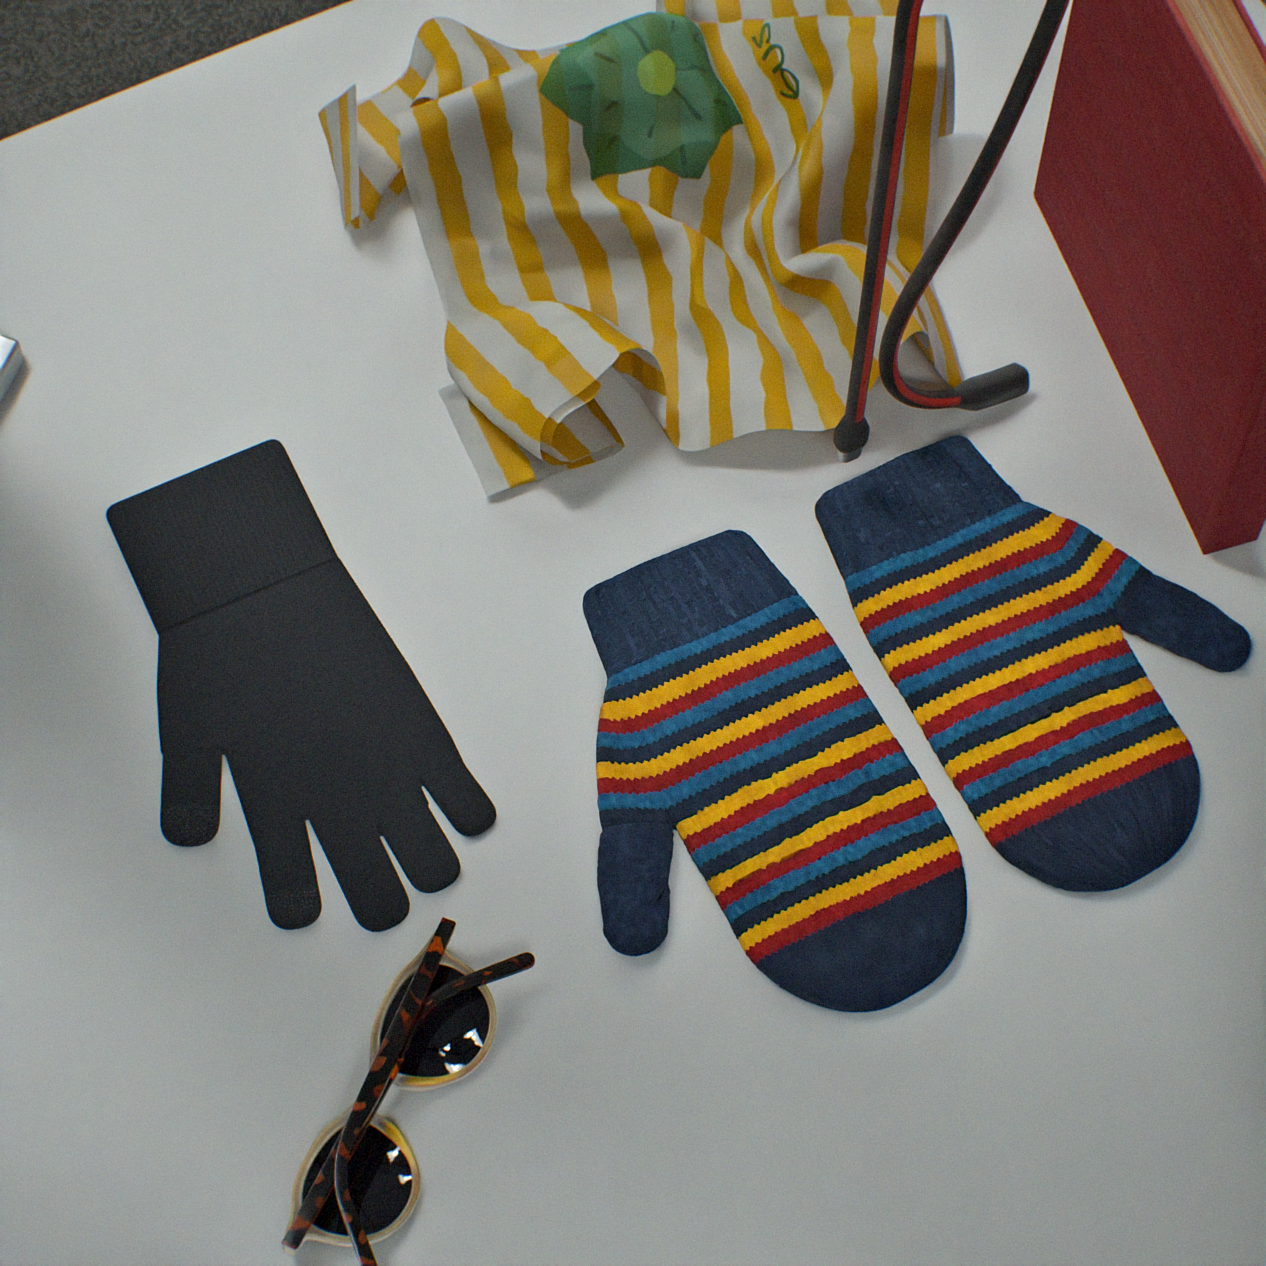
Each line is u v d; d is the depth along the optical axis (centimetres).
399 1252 100.5
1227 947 106.1
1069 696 109.6
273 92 124.8
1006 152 123.5
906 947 105.0
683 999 105.1
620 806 107.7
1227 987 105.4
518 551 114.0
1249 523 112.6
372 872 106.8
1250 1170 102.0
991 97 124.9
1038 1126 102.8
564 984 105.4
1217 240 103.1
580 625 112.4
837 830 107.1
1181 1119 102.9
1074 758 108.5
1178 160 104.5
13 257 120.7
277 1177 101.8
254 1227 100.9
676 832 108.3
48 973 105.4
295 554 113.1
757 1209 101.4
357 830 107.6
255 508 114.1
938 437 116.6
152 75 238.5
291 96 124.7
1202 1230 101.0
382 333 118.8
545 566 113.6
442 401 117.3
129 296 119.7
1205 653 111.0
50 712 110.5
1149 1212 101.3
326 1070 103.7
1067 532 113.3
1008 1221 101.2
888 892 106.0
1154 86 104.7
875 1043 104.3
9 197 122.2
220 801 108.4
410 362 118.1
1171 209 106.7
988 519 113.5
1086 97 112.1
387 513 114.8
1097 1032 104.5
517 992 105.2
